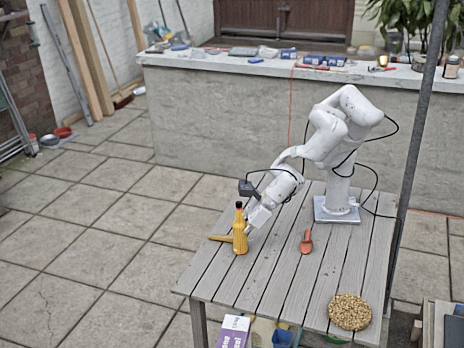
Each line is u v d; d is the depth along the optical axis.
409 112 2.831
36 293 2.523
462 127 2.761
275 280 1.571
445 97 2.712
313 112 1.507
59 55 4.328
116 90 5.238
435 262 2.666
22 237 2.970
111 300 2.466
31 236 2.976
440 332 2.036
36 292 2.530
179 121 3.496
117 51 5.177
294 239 1.765
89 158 3.919
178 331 2.272
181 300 2.454
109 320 2.343
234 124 3.333
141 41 5.230
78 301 2.463
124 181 3.563
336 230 1.808
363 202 1.898
